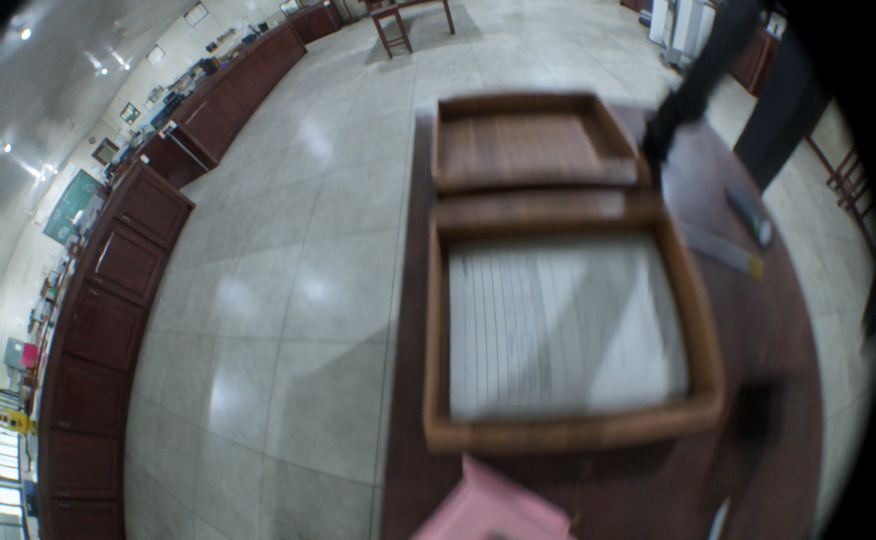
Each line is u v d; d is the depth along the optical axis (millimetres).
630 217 264
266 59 3136
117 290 1655
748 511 94
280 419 1175
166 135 2130
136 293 1850
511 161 393
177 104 2213
